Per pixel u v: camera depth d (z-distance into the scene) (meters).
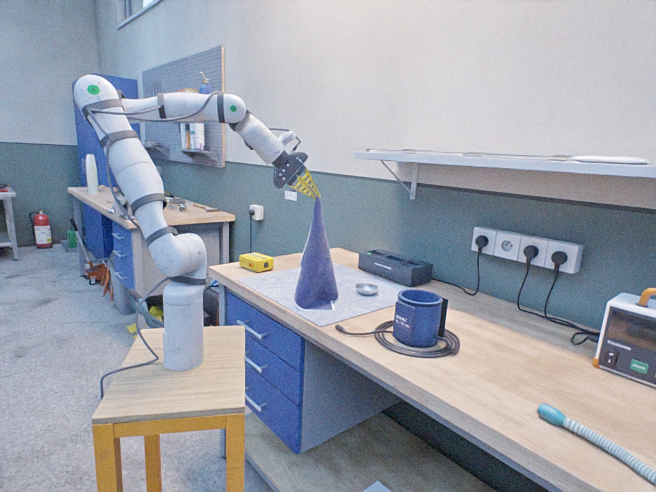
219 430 2.017
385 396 1.636
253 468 1.792
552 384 0.916
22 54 4.732
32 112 4.893
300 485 1.491
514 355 1.041
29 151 4.950
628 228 1.152
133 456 1.828
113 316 3.246
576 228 1.250
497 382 0.911
